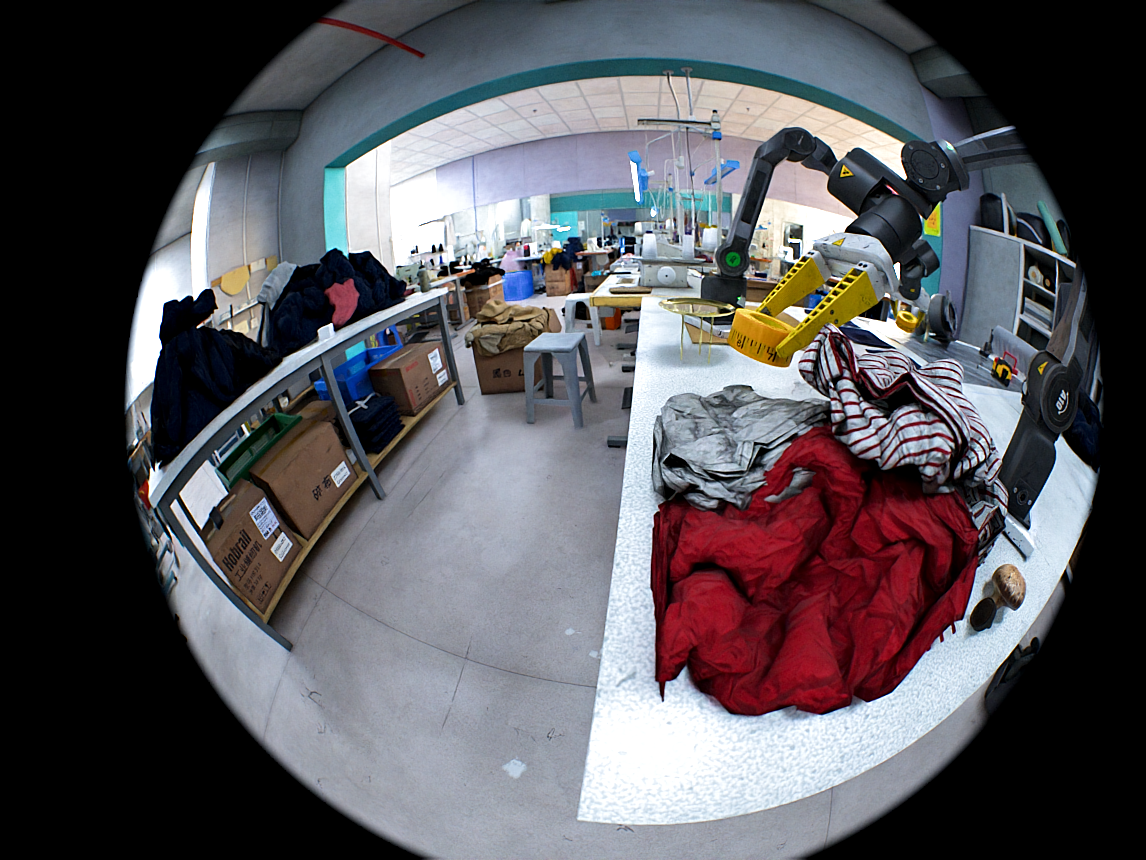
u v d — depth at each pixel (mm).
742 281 531
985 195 627
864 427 125
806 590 119
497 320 1994
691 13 715
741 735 79
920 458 96
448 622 777
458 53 906
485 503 1277
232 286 1078
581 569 1006
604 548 1085
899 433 104
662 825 217
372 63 750
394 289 1365
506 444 1657
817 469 147
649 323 636
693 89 2926
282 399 1819
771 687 84
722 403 309
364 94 943
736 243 486
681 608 125
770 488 165
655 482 217
